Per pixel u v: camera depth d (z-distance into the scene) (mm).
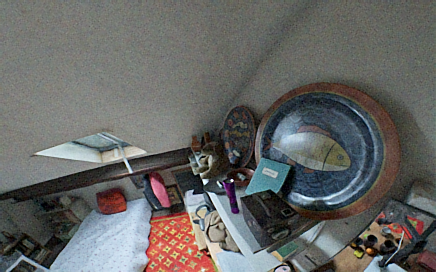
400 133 116
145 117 520
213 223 815
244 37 221
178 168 2328
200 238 1273
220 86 459
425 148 85
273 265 310
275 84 336
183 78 347
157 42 173
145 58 207
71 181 906
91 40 89
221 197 416
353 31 95
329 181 233
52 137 272
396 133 104
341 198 195
